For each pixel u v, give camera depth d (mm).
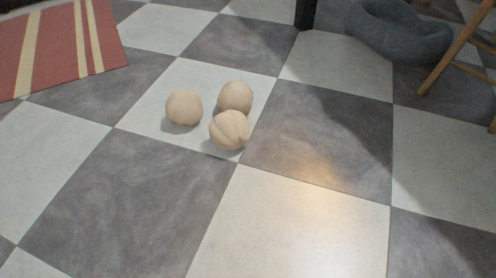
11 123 927
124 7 1516
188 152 858
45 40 1288
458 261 646
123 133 904
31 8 1557
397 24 1374
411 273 631
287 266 644
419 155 864
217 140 804
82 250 653
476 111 1006
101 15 1447
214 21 1404
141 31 1335
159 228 699
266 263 648
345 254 663
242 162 836
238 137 797
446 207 745
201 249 667
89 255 646
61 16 1455
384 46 1167
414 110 1000
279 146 879
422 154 867
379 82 1102
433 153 870
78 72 1113
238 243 678
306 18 1304
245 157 849
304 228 706
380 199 762
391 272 634
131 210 729
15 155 835
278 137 904
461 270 631
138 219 713
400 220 721
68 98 1014
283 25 1387
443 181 801
